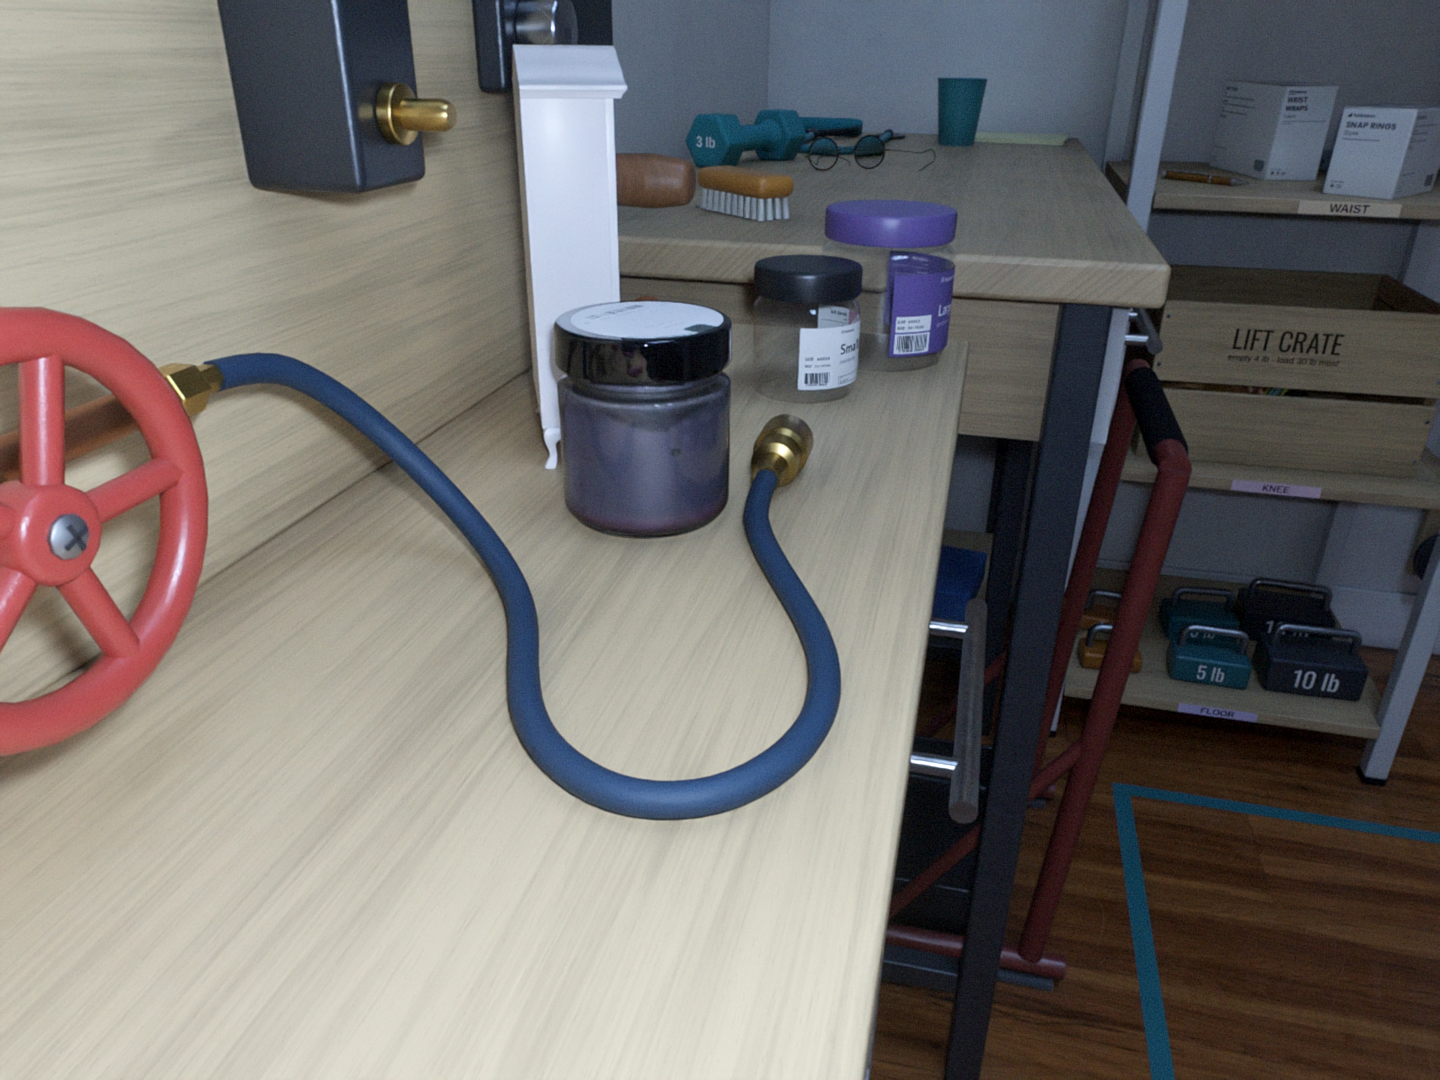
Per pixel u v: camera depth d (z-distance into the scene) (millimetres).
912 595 378
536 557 402
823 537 421
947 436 532
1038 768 1476
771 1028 211
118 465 331
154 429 243
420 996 217
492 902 241
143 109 325
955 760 467
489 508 444
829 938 232
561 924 235
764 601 372
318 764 286
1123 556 1966
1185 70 1614
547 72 427
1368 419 1393
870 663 336
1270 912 1319
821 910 240
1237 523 1888
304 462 425
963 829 1416
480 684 322
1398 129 1220
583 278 453
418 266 493
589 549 409
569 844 258
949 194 1015
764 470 443
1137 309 959
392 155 378
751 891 245
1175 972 1231
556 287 453
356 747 293
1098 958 1249
